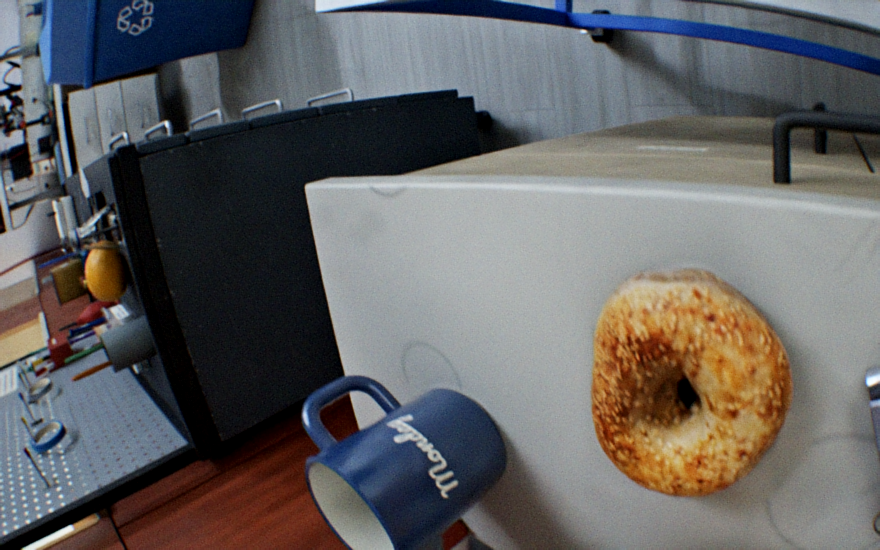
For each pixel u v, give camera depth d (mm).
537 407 262
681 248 183
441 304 286
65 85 2276
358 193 303
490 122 1211
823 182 218
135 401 868
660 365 168
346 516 282
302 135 792
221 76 2068
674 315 159
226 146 697
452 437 267
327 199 327
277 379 815
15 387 949
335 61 1515
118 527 597
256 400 788
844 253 138
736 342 146
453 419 276
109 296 675
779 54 719
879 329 134
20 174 2316
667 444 181
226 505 659
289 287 814
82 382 963
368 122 886
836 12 195
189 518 628
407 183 274
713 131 505
